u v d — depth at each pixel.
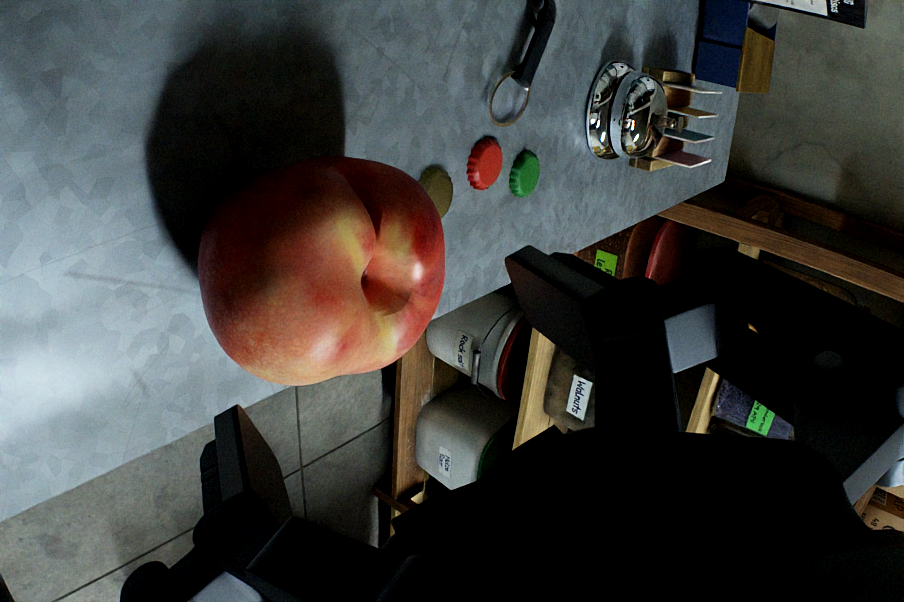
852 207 1.157
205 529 0.105
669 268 1.286
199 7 0.195
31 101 0.161
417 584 0.073
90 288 0.201
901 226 1.088
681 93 0.518
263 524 0.104
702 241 1.435
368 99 0.275
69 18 0.160
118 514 1.215
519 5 0.333
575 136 0.434
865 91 1.055
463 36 0.307
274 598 0.092
